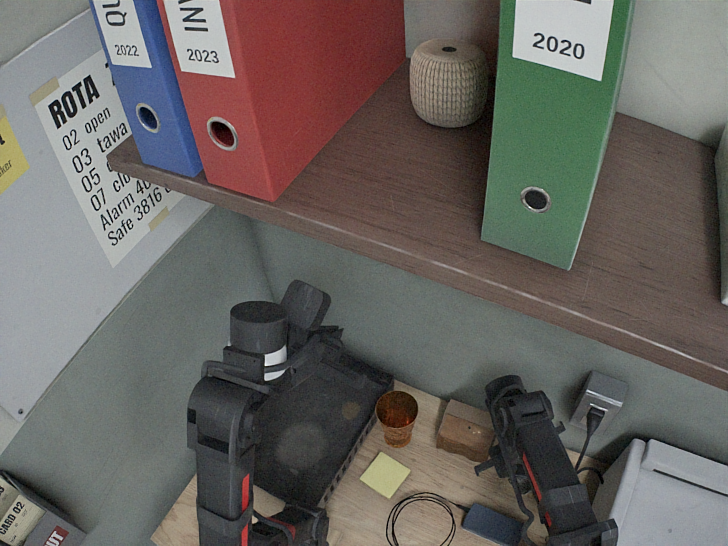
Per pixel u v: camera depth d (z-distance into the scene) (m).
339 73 0.475
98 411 0.817
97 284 0.722
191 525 1.008
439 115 0.483
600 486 0.964
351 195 0.446
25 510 0.631
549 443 0.656
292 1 0.369
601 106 0.273
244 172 0.437
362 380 0.643
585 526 0.538
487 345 0.953
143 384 0.910
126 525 0.967
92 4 0.368
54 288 0.648
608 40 0.241
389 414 1.100
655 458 0.808
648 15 0.421
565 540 0.524
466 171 0.457
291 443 1.122
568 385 0.914
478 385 1.063
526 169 0.334
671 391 0.779
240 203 0.463
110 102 0.627
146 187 0.749
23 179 0.546
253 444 0.554
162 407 0.981
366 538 0.979
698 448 0.838
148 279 0.843
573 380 0.896
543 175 0.330
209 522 0.542
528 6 0.251
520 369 0.954
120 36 0.383
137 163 0.509
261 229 1.053
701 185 0.433
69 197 0.624
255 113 0.382
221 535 0.544
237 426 0.497
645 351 0.340
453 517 0.993
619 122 0.503
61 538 0.702
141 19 0.358
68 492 0.787
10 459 0.650
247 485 0.553
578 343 0.824
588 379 0.844
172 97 0.418
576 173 0.315
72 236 0.651
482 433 1.007
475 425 1.011
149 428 0.961
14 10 0.447
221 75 0.365
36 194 0.572
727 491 0.749
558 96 0.284
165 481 1.060
